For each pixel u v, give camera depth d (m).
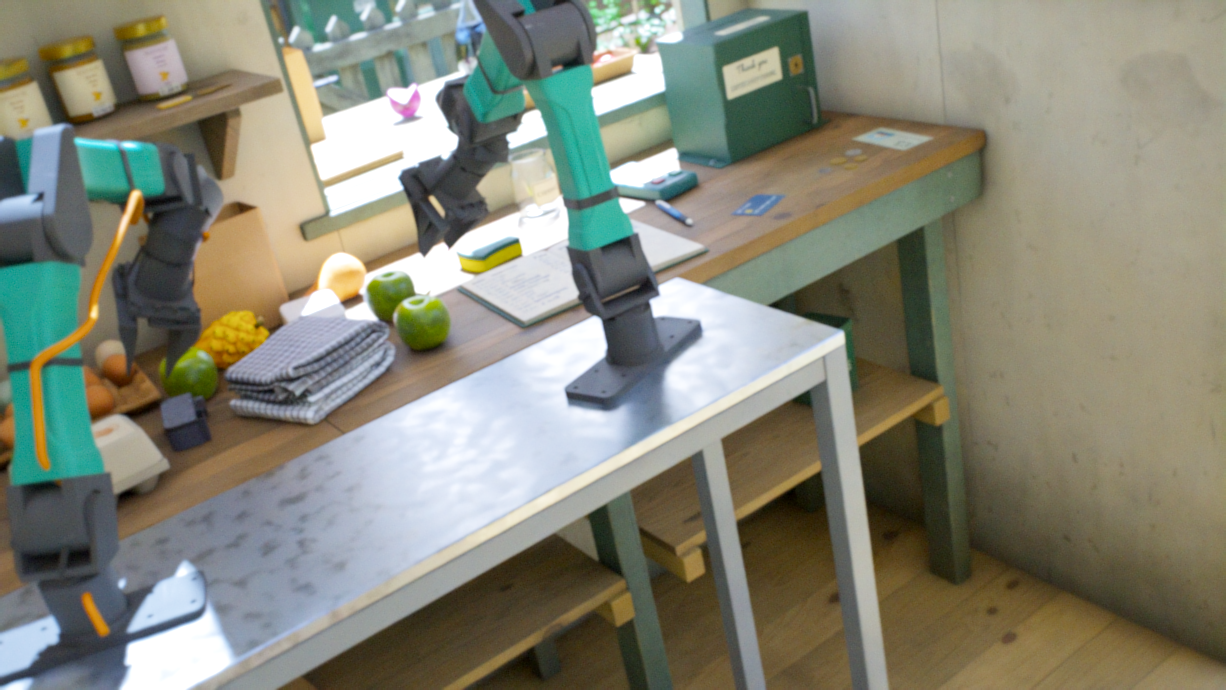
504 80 1.434
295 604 1.114
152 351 1.852
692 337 1.458
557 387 1.410
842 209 1.872
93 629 1.103
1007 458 2.290
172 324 1.423
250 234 1.781
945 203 2.014
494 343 1.624
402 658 1.774
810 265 1.867
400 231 2.059
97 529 1.087
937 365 2.180
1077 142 1.889
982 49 1.964
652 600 1.909
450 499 1.229
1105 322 1.982
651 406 1.323
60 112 1.711
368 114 2.589
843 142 2.107
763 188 1.973
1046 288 2.053
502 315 1.700
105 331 1.819
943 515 2.330
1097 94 1.827
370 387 1.575
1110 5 1.752
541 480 1.228
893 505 2.632
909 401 2.148
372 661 1.782
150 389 1.667
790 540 2.624
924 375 2.216
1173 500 2.013
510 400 1.404
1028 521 2.312
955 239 2.179
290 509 1.275
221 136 1.746
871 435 2.095
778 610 2.421
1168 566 2.078
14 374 1.092
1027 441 2.231
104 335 1.820
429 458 1.316
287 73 1.882
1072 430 2.132
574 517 1.236
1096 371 2.037
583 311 1.662
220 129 1.736
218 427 1.556
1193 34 1.669
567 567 1.898
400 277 1.738
